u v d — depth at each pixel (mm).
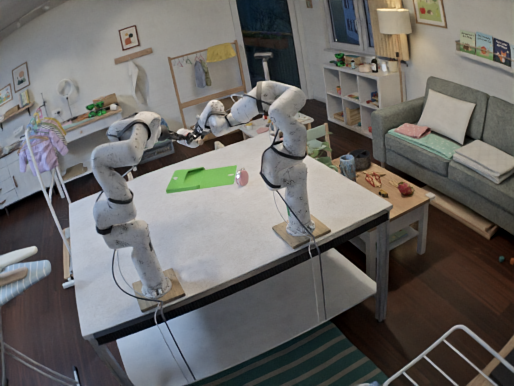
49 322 2510
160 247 1797
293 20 5549
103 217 1287
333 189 2005
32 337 2339
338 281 2217
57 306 2682
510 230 2350
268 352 2121
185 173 2398
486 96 2832
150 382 1741
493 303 2020
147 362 1867
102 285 1598
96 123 4373
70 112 4581
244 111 1463
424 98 3528
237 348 1899
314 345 2111
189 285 1532
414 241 2755
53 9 3968
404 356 1902
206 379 1996
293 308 2093
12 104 4208
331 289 2171
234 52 5052
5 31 3139
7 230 3981
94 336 1323
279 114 1341
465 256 2481
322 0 5020
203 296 1468
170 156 4997
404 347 1959
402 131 3326
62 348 2261
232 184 2235
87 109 4354
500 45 2610
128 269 1679
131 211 1311
